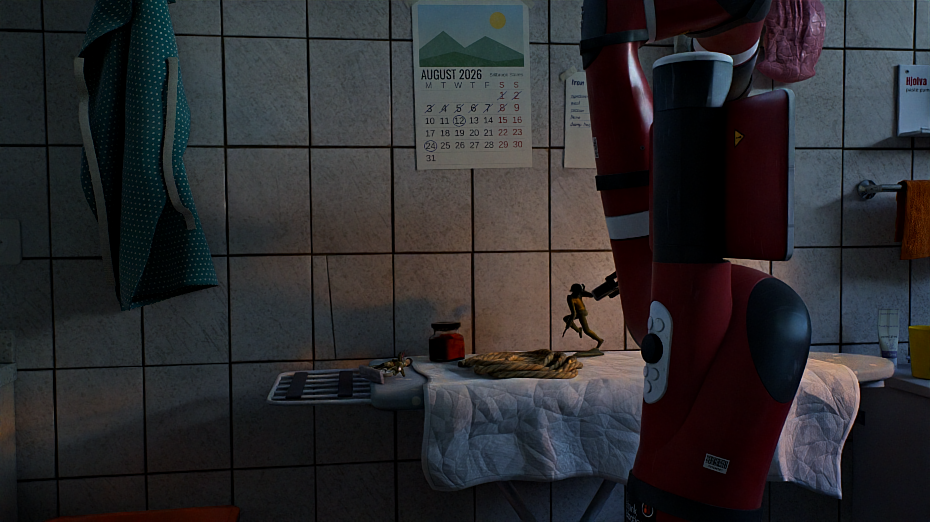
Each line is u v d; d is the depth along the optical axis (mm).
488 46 1562
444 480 1188
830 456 1303
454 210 1569
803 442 1293
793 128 740
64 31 1460
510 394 1203
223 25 1496
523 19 1569
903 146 1691
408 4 1537
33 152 1460
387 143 1546
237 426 1530
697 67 813
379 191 1547
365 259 1550
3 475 1420
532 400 1201
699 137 816
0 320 1466
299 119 1521
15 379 1464
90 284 1483
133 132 1377
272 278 1527
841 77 1665
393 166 1549
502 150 1575
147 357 1503
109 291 1488
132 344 1499
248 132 1510
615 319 1623
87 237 1479
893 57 1678
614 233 1042
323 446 1554
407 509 1582
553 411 1202
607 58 991
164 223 1468
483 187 1574
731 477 800
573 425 1209
